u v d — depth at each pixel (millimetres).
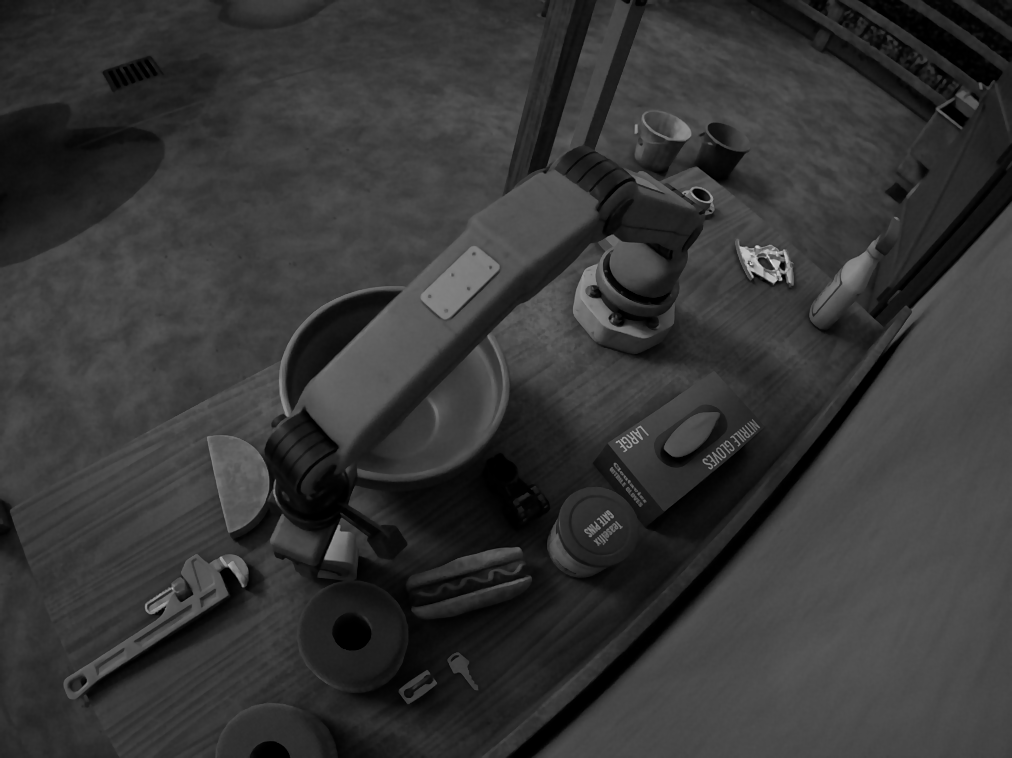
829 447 816
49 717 1111
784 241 1245
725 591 592
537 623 694
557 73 1608
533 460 823
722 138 2922
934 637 192
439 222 2334
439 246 2257
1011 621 155
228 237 2096
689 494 836
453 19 3488
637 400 915
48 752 1062
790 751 209
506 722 619
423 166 2525
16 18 2894
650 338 937
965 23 3898
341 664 528
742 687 319
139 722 532
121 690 546
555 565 733
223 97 2609
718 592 615
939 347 662
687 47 3959
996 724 122
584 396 900
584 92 3190
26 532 615
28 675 1151
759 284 1137
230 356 1814
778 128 3481
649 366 958
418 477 641
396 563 705
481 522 757
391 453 778
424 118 2746
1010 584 173
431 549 724
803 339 1073
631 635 626
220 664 592
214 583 625
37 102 2402
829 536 446
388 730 591
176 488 698
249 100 2622
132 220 2062
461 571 670
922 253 2202
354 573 651
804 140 3475
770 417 946
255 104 2609
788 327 1083
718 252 1168
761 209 2860
